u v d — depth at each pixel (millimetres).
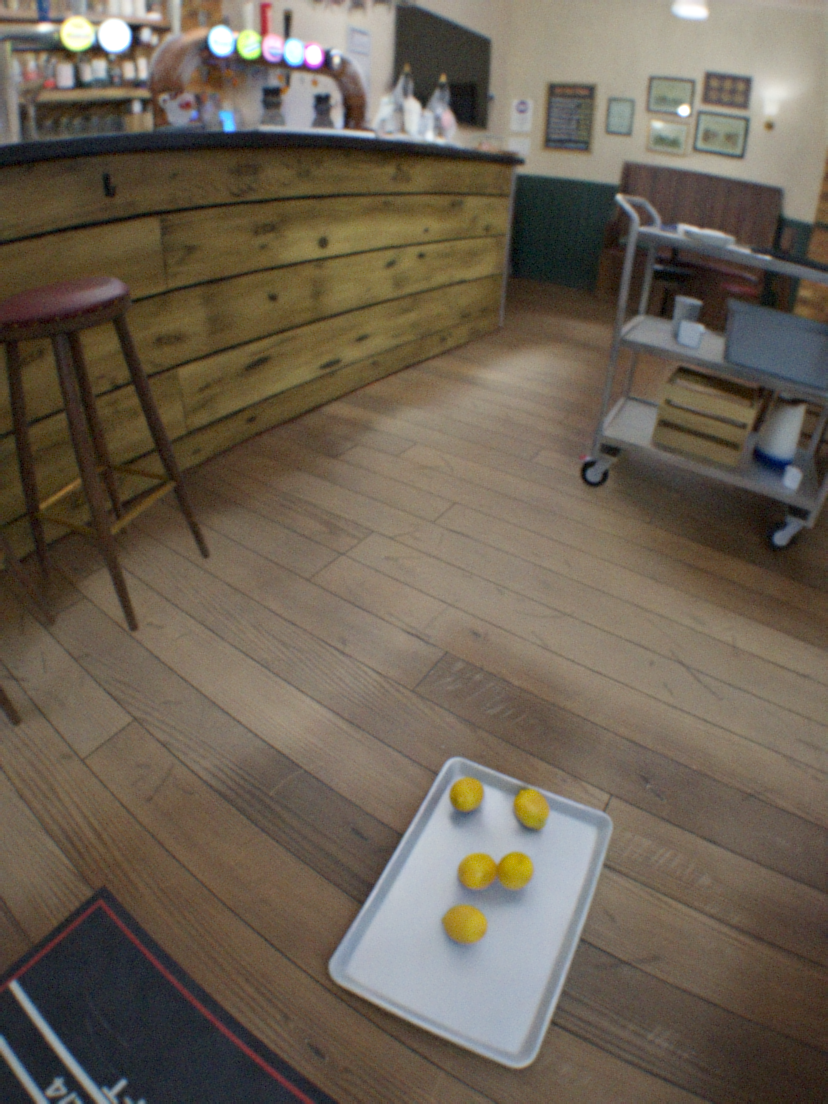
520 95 4399
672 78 3605
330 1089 571
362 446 2092
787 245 1662
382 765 1024
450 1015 661
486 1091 571
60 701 1092
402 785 989
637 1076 570
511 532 1660
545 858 868
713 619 1360
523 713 1128
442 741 1071
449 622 1347
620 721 1107
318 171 1847
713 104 3541
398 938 758
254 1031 630
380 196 2173
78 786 933
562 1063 597
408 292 2594
